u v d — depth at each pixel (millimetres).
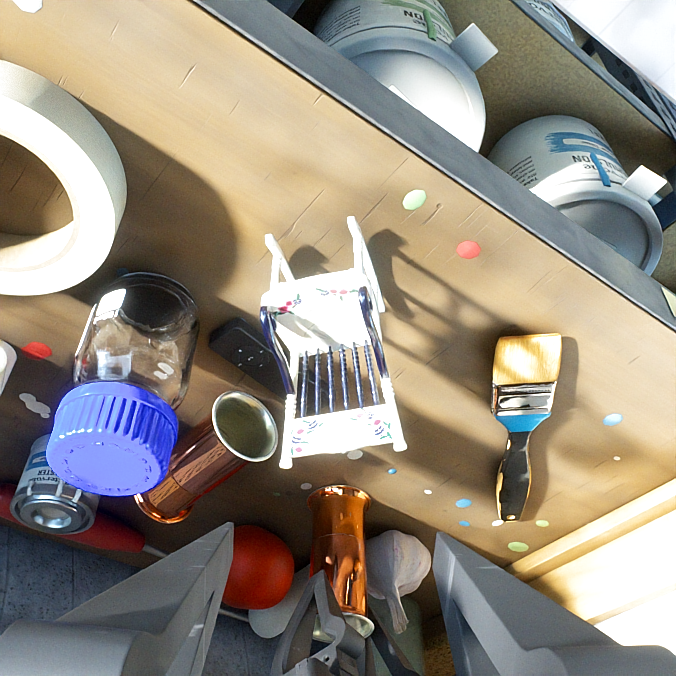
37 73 307
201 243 370
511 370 425
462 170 353
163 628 125
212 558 157
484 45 582
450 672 698
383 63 585
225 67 304
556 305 399
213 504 543
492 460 502
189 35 295
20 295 395
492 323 409
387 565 536
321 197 350
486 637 142
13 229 364
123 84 310
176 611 131
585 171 695
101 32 294
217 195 349
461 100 607
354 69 344
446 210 355
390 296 395
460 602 158
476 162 372
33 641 107
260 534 544
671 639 498
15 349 425
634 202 673
